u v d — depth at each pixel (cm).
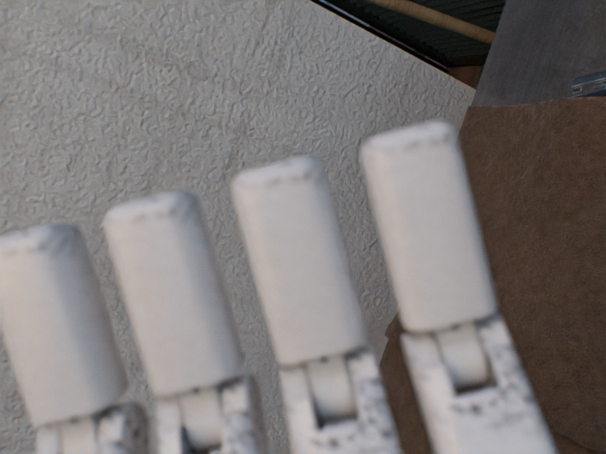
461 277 7.3
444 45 150.9
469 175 39.4
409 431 38.0
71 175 56.0
